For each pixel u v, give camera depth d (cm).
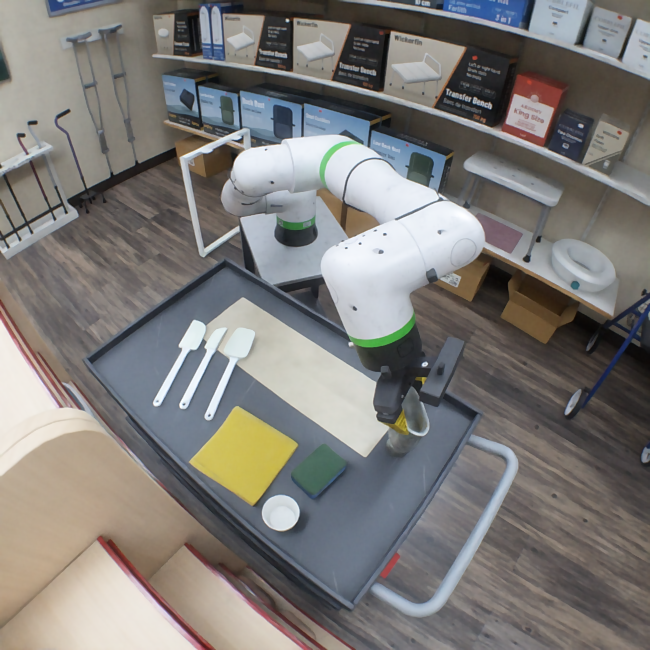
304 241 133.0
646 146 141.0
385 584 129.4
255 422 79.0
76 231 265.8
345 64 178.7
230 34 206.0
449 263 51.1
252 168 76.2
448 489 155.5
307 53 186.8
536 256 192.6
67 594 37.0
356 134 203.6
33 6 175.3
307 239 133.2
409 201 54.8
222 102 249.4
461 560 59.8
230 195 101.0
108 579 39.2
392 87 172.5
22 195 245.4
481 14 125.8
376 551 64.8
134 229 267.4
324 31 172.2
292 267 126.4
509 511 148.4
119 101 265.0
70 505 35.8
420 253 49.2
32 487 30.1
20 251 249.6
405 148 190.9
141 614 37.0
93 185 293.9
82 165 275.7
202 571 63.7
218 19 203.0
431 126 209.1
